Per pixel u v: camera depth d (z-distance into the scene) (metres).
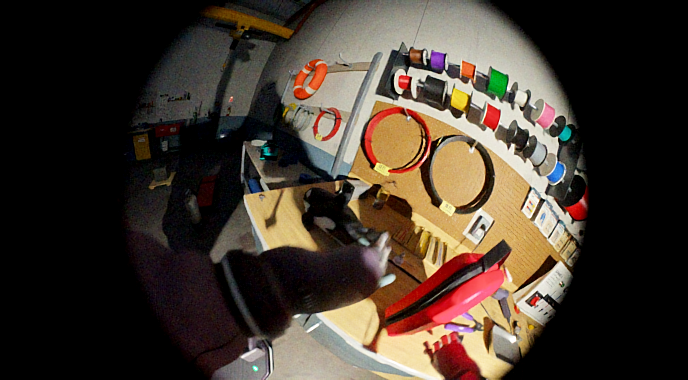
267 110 1.957
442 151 0.597
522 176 0.286
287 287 0.064
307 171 1.207
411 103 0.657
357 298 0.093
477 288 0.088
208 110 1.935
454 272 0.133
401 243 0.534
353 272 0.090
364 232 0.205
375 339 0.176
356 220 0.448
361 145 0.897
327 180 1.162
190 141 1.702
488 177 0.444
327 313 0.223
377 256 0.113
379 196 0.720
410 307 0.170
